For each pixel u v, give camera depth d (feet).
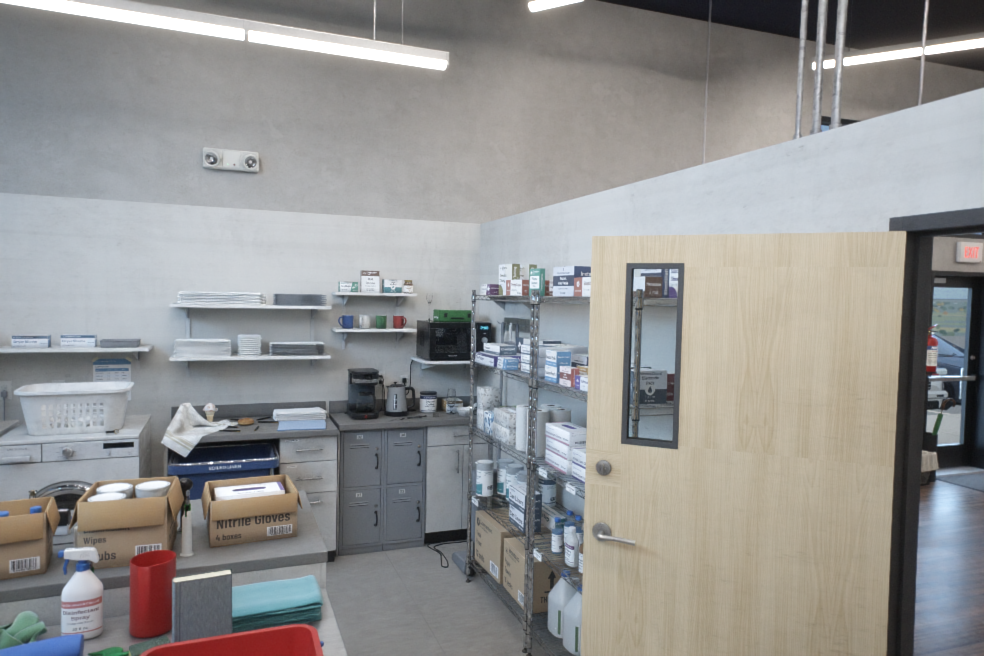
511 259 15.634
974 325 24.956
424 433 15.770
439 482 15.911
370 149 16.455
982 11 23.446
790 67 20.770
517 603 13.109
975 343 25.027
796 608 6.923
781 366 6.877
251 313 15.706
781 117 20.762
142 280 14.885
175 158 14.982
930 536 17.559
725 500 7.124
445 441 15.907
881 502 6.610
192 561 7.322
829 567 6.797
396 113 16.629
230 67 15.271
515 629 12.095
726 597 7.162
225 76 15.245
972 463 25.173
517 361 12.280
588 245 12.286
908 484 6.742
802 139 7.738
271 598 6.830
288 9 15.634
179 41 14.890
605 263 7.478
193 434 13.638
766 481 6.972
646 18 18.929
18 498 12.096
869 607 6.687
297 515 8.864
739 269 6.982
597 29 18.419
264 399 15.913
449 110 17.094
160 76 14.797
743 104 20.244
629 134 18.949
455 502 16.080
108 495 7.356
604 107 18.627
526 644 11.315
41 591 6.709
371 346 16.728
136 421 13.940
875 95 22.020
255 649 5.558
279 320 15.931
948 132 6.204
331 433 14.435
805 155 7.697
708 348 7.122
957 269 23.777
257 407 15.805
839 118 7.521
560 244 13.323
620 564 7.554
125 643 6.335
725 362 7.067
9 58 13.851
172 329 15.146
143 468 13.405
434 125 16.980
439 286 17.256
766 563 7.006
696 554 7.254
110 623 6.706
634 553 7.492
